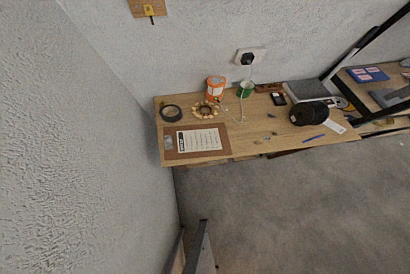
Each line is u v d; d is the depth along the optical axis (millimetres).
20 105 230
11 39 239
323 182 1385
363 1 475
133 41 495
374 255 1138
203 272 724
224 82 656
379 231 1208
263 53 593
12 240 185
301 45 616
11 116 215
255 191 1354
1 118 202
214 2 417
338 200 1314
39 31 296
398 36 645
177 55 575
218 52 589
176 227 1087
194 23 466
